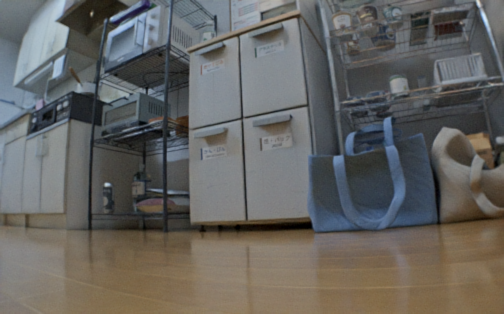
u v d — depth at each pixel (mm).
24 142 1881
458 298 153
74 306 178
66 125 1592
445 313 134
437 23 1060
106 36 2445
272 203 1117
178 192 1498
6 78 3241
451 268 230
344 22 1186
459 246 333
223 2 1926
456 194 681
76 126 1633
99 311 173
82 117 1698
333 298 195
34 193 1702
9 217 1993
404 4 1338
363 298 187
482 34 1177
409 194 762
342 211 847
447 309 139
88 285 244
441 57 1265
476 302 139
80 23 2337
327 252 434
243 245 623
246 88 1238
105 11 2429
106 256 454
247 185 1175
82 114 1700
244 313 177
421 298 167
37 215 1741
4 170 2037
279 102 1160
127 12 1720
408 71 1334
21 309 156
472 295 152
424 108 1190
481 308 129
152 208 1421
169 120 1440
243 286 252
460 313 130
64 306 175
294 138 1112
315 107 1161
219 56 1329
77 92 1676
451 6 944
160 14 1519
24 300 177
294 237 760
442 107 1177
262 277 287
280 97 1161
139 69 1667
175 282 272
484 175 634
